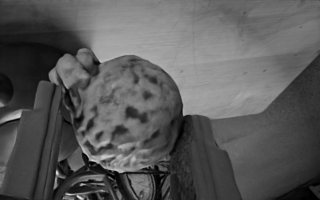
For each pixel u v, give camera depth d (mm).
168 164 1731
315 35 275
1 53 193
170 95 142
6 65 190
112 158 150
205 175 132
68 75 150
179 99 148
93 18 210
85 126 147
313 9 247
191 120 154
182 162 155
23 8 194
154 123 138
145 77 139
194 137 147
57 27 211
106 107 138
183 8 218
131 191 1631
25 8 194
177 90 149
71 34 218
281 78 324
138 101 136
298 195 4887
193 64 274
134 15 215
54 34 215
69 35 219
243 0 224
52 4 195
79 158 2182
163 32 234
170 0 210
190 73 284
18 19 200
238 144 2548
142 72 140
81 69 148
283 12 242
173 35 239
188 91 309
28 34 211
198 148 141
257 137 2500
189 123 156
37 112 130
